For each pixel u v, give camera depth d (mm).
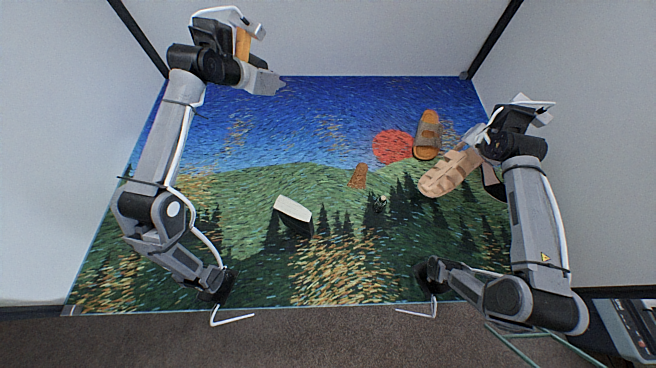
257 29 470
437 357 1296
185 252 459
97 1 761
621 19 561
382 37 964
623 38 558
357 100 1050
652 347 1041
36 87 596
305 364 1266
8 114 542
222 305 654
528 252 330
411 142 947
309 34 944
